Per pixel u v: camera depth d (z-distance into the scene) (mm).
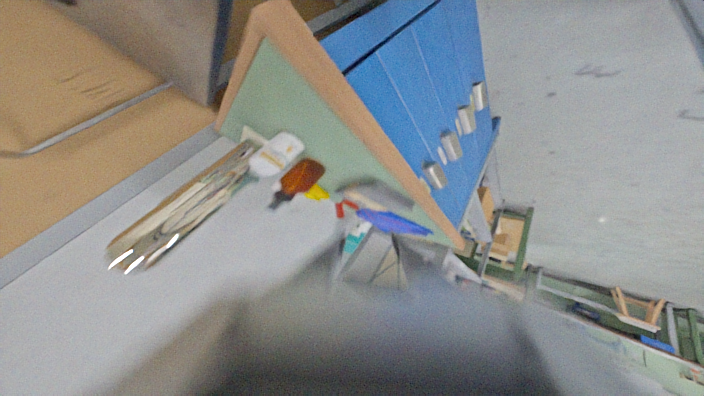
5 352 304
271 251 596
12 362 310
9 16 270
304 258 688
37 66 289
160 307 429
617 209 1104
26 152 280
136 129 367
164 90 385
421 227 485
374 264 1014
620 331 2180
